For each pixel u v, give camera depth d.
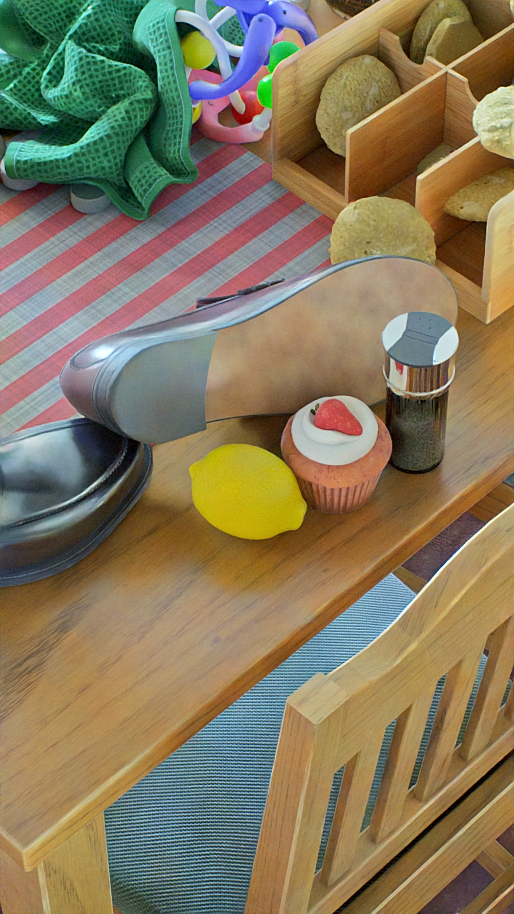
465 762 1.727
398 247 1.731
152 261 1.787
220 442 1.662
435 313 1.689
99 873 1.591
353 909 1.778
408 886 1.799
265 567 1.584
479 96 1.851
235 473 1.560
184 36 1.856
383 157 1.797
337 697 1.385
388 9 1.827
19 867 1.554
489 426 1.669
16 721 1.500
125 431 1.557
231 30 1.953
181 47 1.806
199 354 1.578
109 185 1.819
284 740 1.414
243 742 1.824
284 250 1.793
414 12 1.855
